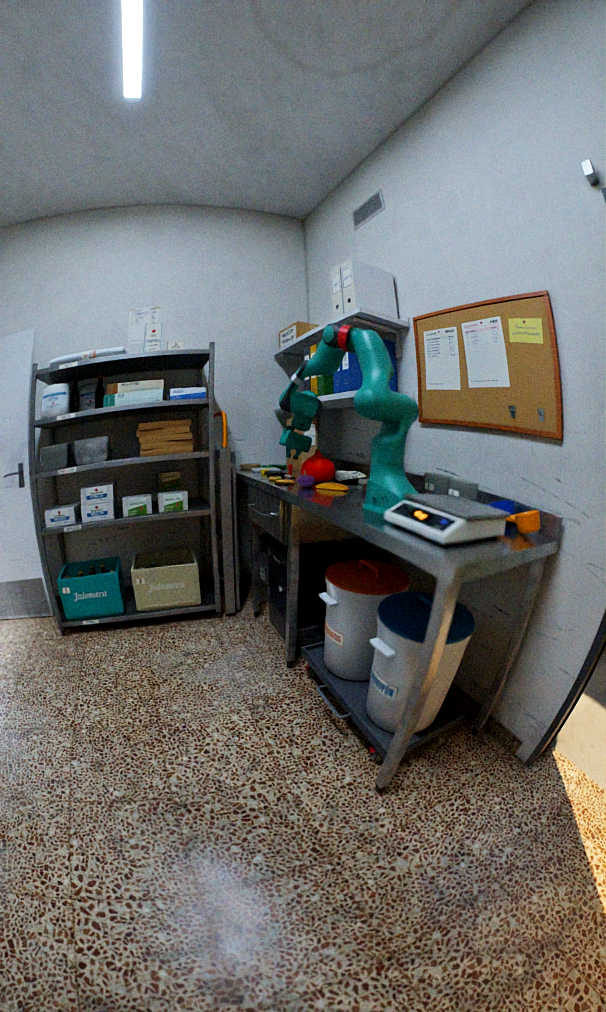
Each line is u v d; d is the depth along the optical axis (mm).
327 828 795
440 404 1209
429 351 1167
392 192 864
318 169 1020
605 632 609
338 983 267
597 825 426
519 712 934
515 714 952
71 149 529
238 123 609
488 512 718
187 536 2377
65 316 1519
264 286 1909
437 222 764
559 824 518
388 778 877
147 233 1437
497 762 905
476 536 714
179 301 1775
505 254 585
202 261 1687
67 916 361
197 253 1644
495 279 689
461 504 794
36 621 1938
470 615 983
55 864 515
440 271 912
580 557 707
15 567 1827
